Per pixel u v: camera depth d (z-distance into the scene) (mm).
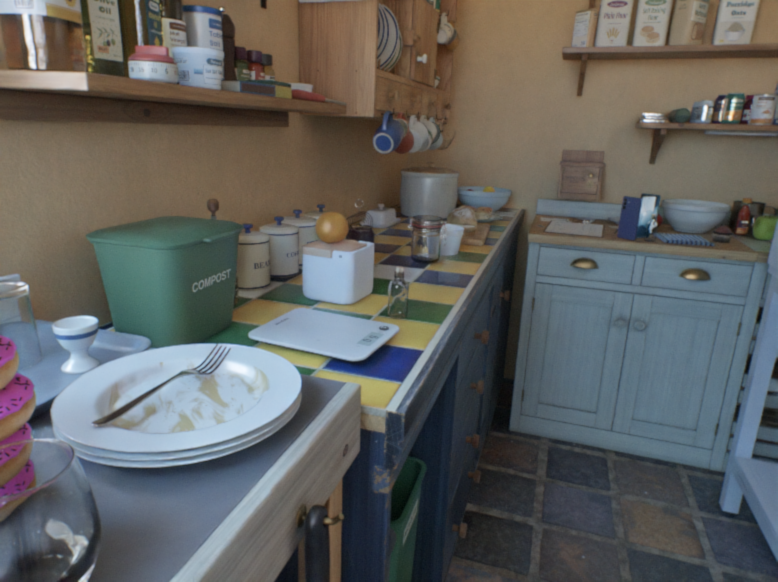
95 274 979
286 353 907
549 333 2281
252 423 535
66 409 548
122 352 761
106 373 629
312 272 1164
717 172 2418
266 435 541
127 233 853
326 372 844
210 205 1161
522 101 2579
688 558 1756
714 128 2191
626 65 2419
